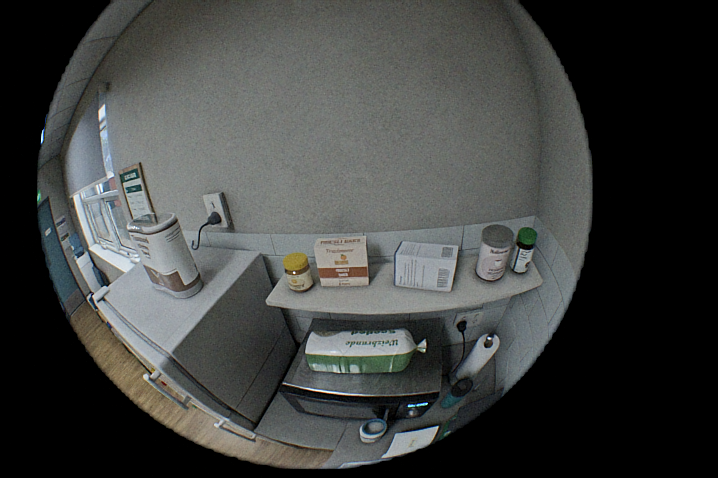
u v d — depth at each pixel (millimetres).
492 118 468
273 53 585
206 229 877
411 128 553
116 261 1615
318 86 586
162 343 373
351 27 504
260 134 678
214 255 792
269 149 685
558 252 310
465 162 533
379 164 608
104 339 1462
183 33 631
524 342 343
